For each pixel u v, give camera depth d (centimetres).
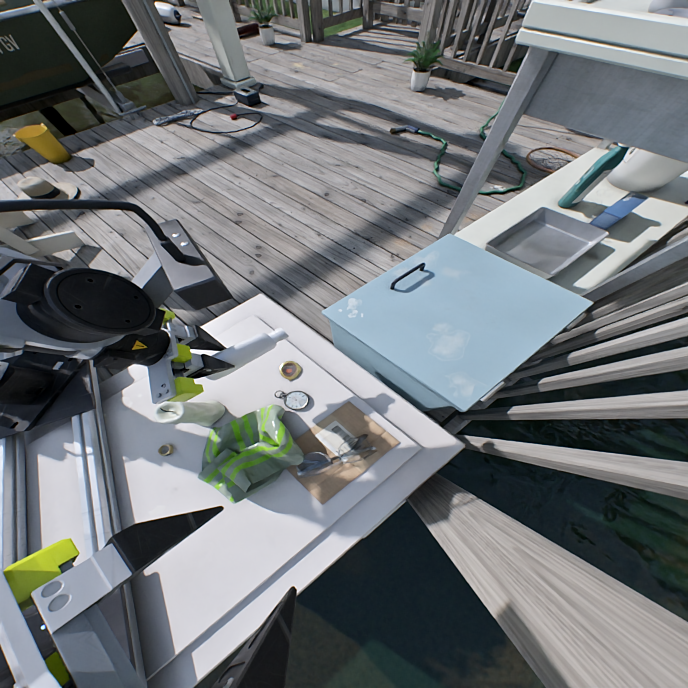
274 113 207.5
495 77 198.5
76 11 181.4
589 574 17.3
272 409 43.1
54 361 47.3
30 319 15.3
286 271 135.7
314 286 130.7
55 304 13.9
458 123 190.6
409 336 62.0
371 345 61.4
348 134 190.0
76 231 155.6
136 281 20.1
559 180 111.5
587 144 173.5
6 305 15.2
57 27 174.8
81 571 12.0
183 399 25.1
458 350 60.0
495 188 157.7
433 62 195.1
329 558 37.9
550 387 60.7
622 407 34.7
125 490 41.6
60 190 170.4
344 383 49.4
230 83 224.8
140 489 41.6
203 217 156.6
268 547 37.7
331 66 241.4
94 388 48.3
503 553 23.3
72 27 174.7
